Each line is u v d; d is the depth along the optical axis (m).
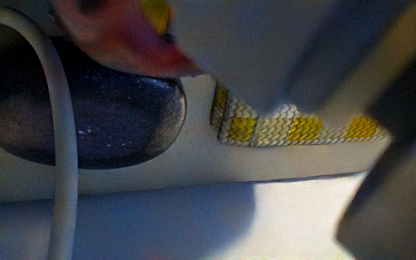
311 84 0.063
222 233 0.336
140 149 0.284
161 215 0.339
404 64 0.056
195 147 0.332
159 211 0.341
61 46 0.257
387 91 0.063
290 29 0.055
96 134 0.272
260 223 0.344
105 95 0.261
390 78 0.058
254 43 0.059
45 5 0.262
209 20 0.061
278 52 0.058
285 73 0.059
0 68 0.254
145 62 0.205
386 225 0.067
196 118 0.319
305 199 0.359
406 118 0.065
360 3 0.053
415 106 0.062
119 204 0.341
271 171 0.357
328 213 0.354
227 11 0.058
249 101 0.070
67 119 0.205
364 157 0.366
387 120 0.069
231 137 0.322
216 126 0.320
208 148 0.335
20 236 0.320
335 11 0.052
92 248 0.320
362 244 0.072
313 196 0.362
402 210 0.064
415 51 0.054
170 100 0.273
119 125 0.271
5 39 0.268
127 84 0.262
